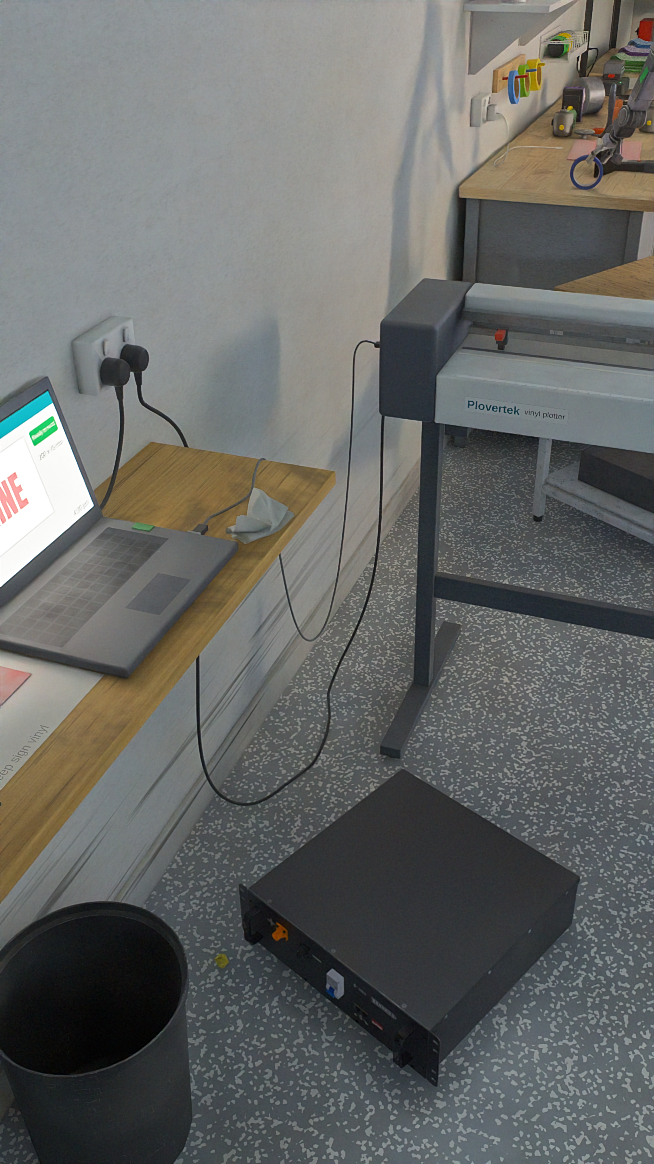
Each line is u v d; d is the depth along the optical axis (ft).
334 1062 6.136
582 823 7.656
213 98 6.111
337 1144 5.738
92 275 5.300
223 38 6.094
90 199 5.168
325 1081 6.040
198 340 6.472
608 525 11.157
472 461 12.422
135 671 4.353
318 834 7.014
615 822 7.660
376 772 8.122
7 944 5.406
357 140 8.348
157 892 7.186
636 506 10.475
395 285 9.923
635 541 10.882
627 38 20.996
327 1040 6.253
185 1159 5.682
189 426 6.565
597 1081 6.017
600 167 10.776
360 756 8.272
